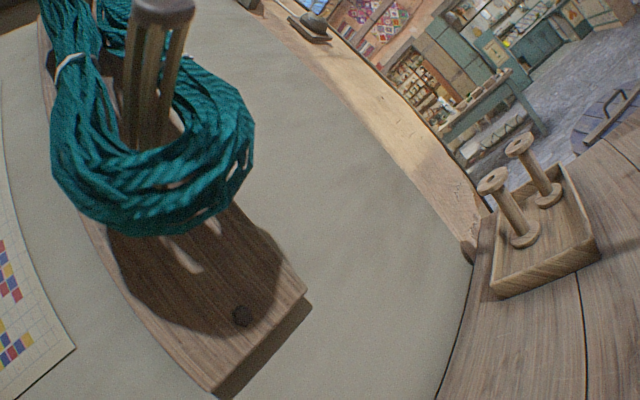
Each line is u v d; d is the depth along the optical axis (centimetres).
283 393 14.4
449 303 28.6
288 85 32.4
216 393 12.2
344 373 17.5
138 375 10.2
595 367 8.5
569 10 270.2
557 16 330.8
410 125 49.1
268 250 17.2
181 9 6.0
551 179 30.4
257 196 21.7
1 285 6.2
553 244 22.2
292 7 52.6
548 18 373.2
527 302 20.3
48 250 9.9
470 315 26.2
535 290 20.5
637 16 110.8
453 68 465.9
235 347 12.7
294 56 37.6
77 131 6.7
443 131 263.1
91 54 8.7
